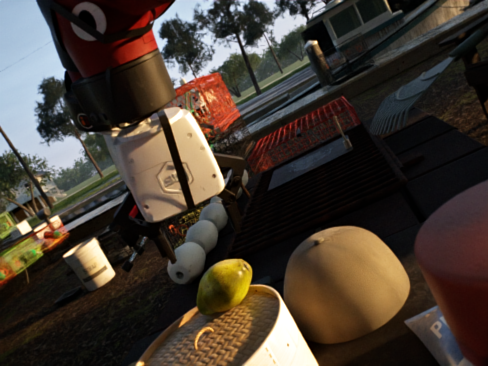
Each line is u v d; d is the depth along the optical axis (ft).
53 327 10.899
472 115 9.148
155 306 8.499
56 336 10.070
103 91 1.395
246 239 3.542
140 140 1.496
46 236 22.651
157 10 2.062
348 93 20.600
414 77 16.868
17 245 20.223
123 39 1.297
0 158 158.198
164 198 1.584
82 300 11.869
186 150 1.547
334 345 1.841
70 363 8.065
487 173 2.587
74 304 11.921
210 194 1.628
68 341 9.290
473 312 0.239
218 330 1.730
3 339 12.460
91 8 1.204
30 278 20.615
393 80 18.863
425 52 19.582
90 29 1.242
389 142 4.241
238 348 1.553
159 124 1.471
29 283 19.584
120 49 1.333
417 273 2.005
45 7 1.280
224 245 3.960
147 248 13.611
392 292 1.832
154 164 1.531
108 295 10.976
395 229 2.556
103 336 8.468
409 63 19.817
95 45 1.311
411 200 3.018
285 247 3.160
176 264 3.335
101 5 1.199
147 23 1.382
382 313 1.799
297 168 4.828
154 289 9.502
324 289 1.835
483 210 0.285
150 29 1.369
